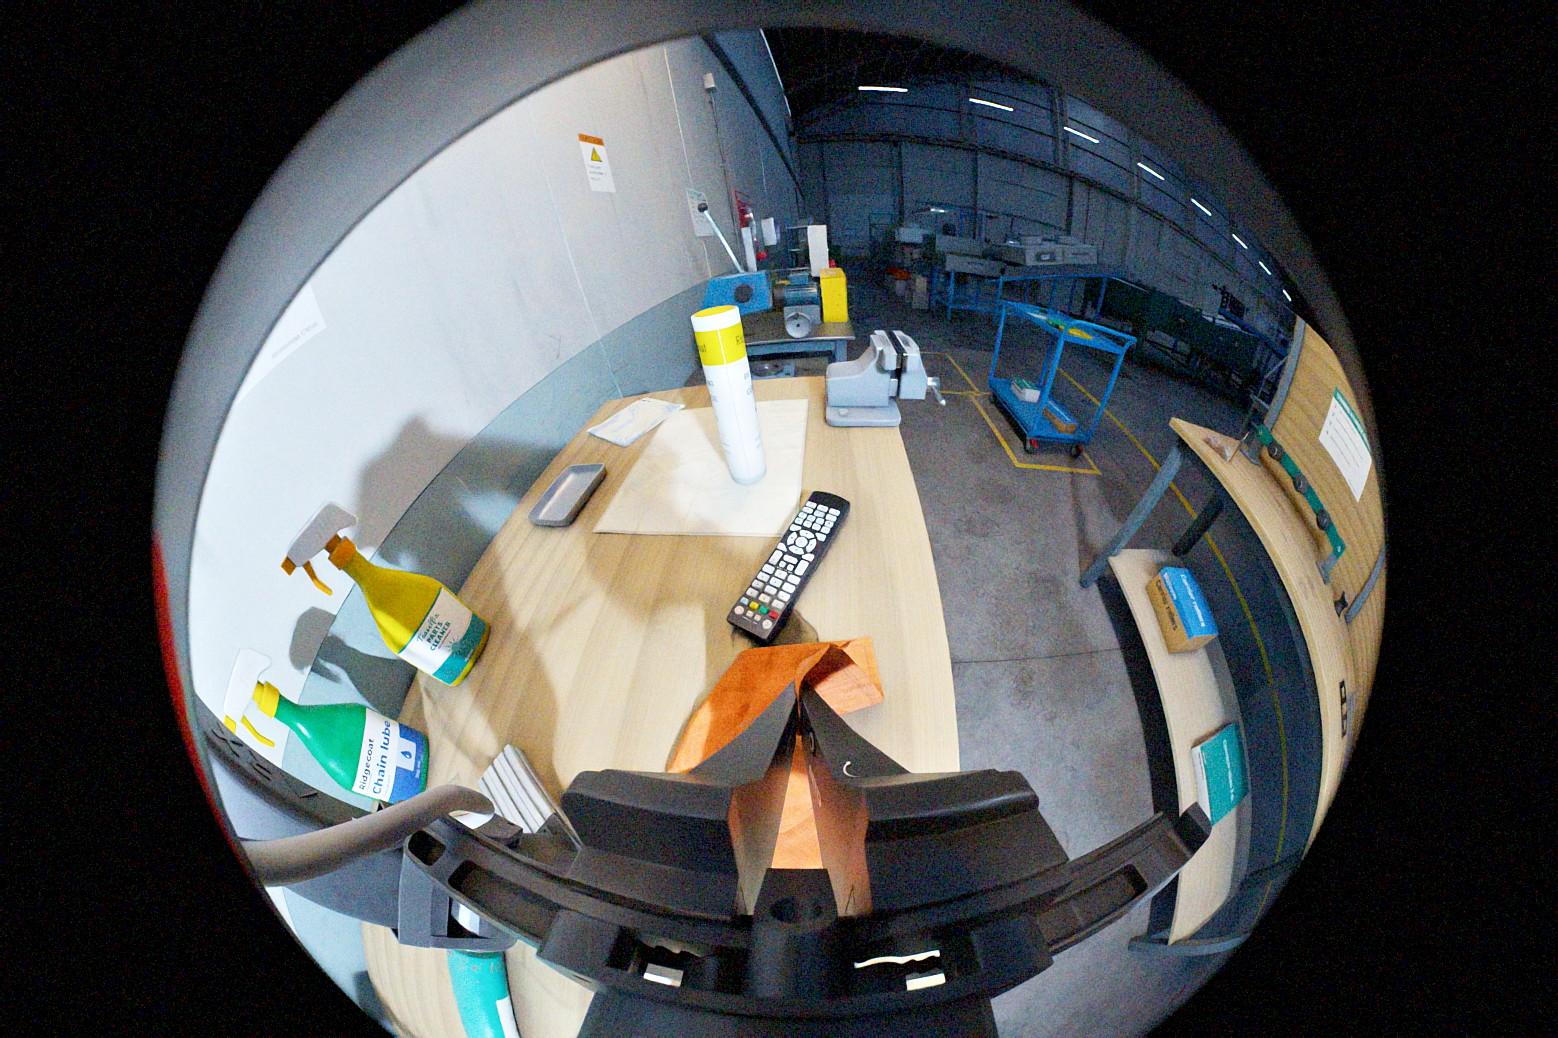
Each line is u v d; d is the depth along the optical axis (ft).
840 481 1.488
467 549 1.483
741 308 2.847
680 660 1.028
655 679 0.992
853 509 1.364
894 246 17.754
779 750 0.244
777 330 4.653
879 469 1.512
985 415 7.035
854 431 1.737
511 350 1.622
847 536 1.274
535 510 1.615
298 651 0.479
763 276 2.582
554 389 2.077
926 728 0.791
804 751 0.313
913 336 11.369
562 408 2.191
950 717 0.796
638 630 1.118
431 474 1.225
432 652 0.879
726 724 0.870
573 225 1.796
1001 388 6.850
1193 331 6.794
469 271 1.131
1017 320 13.683
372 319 0.687
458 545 1.422
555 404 2.112
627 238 2.523
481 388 1.464
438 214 0.756
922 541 1.209
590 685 0.993
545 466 2.087
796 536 1.211
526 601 1.266
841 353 4.374
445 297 1.049
